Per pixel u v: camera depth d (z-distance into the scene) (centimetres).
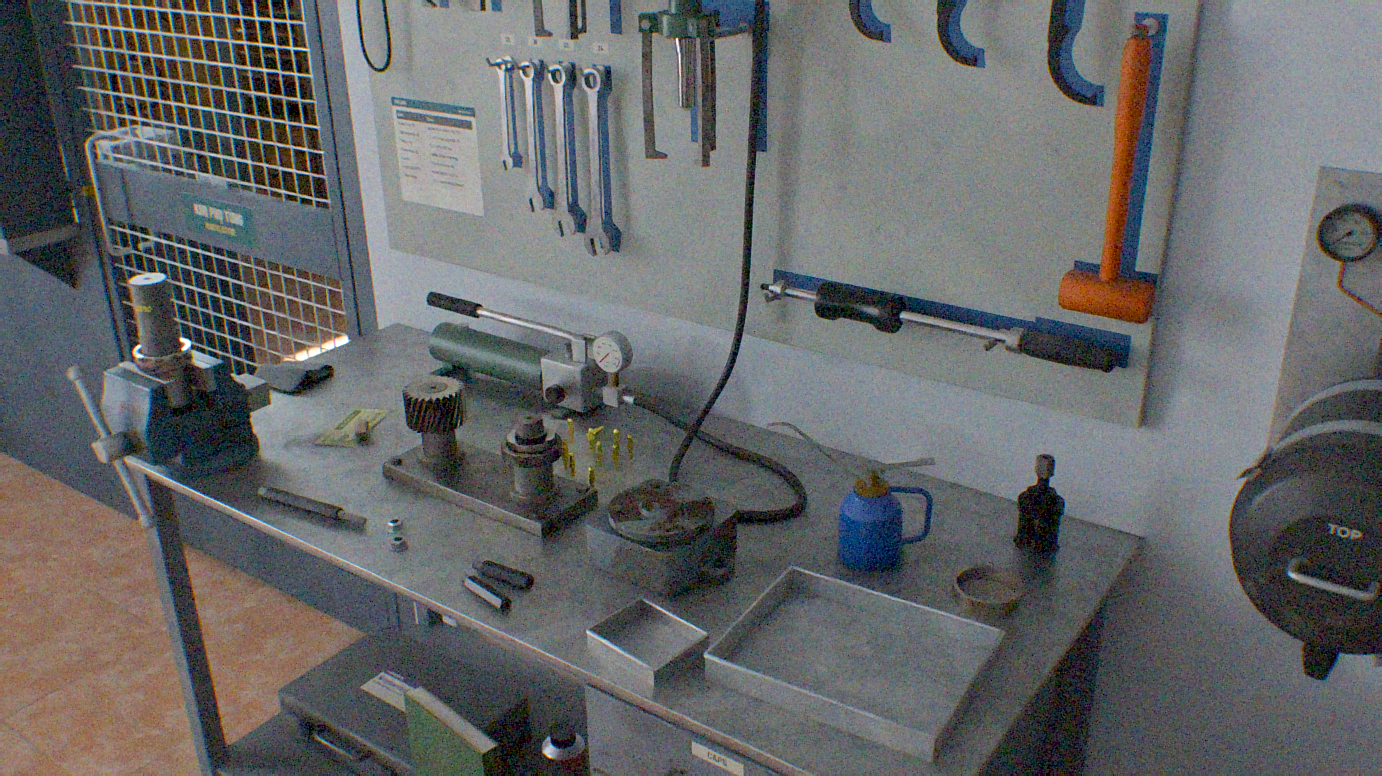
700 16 160.9
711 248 187.4
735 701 133.2
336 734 216.7
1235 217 142.8
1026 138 152.3
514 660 248.8
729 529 158.6
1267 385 147.2
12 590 315.2
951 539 163.3
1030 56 148.5
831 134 168.4
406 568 159.0
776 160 175.1
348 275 248.2
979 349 166.1
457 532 167.2
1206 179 143.3
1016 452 170.6
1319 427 122.4
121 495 348.1
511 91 200.8
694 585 154.2
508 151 202.3
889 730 125.1
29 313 343.8
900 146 162.8
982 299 163.3
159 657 287.9
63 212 302.6
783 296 176.7
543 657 142.3
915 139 161.2
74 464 359.9
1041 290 157.9
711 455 187.0
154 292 173.9
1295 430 127.3
